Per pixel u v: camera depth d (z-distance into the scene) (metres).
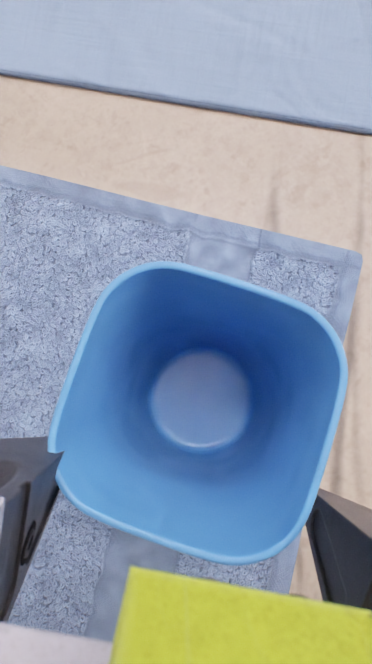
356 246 0.223
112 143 0.233
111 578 0.203
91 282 0.219
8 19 0.239
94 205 0.224
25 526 0.089
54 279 0.220
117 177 0.230
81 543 0.205
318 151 0.230
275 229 0.225
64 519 0.206
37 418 0.212
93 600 0.202
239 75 0.233
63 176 0.231
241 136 0.232
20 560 0.091
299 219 0.226
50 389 0.213
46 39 0.237
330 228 0.225
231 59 0.234
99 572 0.204
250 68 0.233
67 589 0.203
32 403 0.213
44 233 0.223
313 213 0.226
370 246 0.223
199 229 0.221
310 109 0.230
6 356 0.216
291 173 0.229
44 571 0.204
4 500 0.070
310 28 0.234
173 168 0.230
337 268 0.217
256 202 0.227
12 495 0.076
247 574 0.201
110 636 0.200
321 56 0.232
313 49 0.233
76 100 0.236
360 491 0.209
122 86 0.234
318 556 0.120
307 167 0.229
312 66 0.232
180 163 0.231
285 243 0.219
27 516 0.089
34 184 0.226
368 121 0.229
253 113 0.231
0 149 0.234
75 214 0.223
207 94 0.232
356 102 0.230
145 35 0.236
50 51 0.237
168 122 0.233
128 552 0.204
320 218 0.225
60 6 0.239
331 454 0.212
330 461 0.211
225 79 0.233
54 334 0.216
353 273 0.217
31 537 0.094
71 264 0.220
